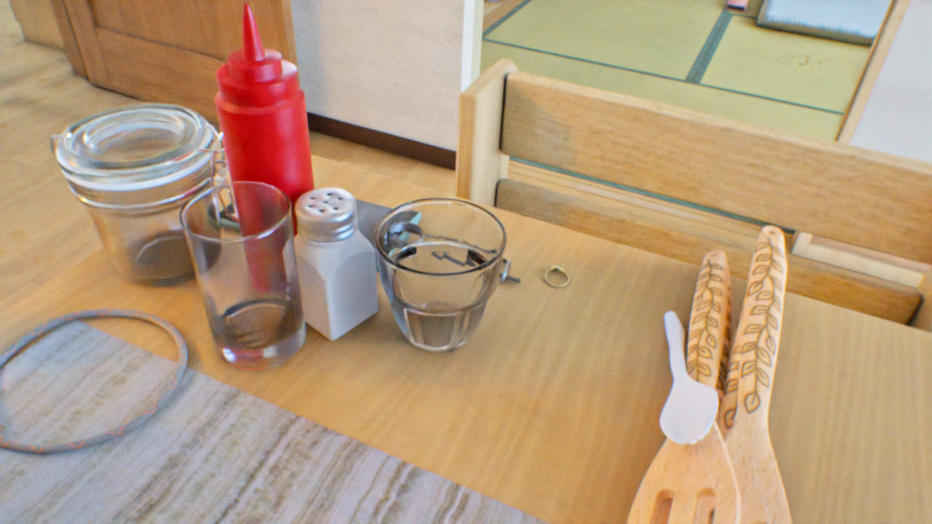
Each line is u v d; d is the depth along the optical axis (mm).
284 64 440
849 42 3192
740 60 2960
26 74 2555
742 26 3309
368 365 467
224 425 421
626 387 462
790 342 503
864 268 1797
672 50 3020
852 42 3187
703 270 525
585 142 652
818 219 598
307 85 2215
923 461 424
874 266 1782
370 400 443
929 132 1559
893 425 446
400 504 384
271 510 378
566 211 705
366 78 2102
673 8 3481
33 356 459
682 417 401
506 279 546
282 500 383
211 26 2090
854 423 446
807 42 3171
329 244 445
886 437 438
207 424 421
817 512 393
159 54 2246
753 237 1917
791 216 607
